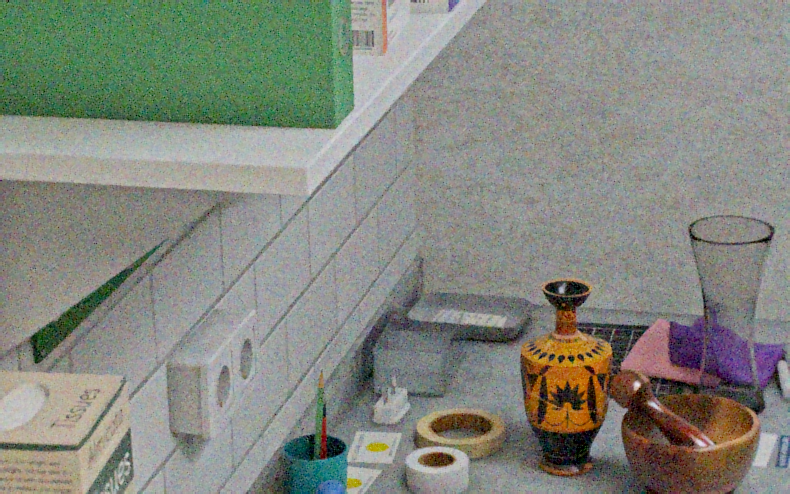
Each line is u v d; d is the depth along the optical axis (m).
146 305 2.130
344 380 2.791
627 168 3.040
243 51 1.640
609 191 3.056
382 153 2.941
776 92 2.956
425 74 3.066
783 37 2.930
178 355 2.205
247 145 1.613
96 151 1.609
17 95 1.693
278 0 1.621
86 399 1.549
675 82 2.985
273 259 2.509
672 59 2.975
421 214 3.134
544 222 3.094
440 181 3.111
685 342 2.874
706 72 2.970
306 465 2.463
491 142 3.075
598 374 2.563
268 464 2.526
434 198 3.122
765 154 2.987
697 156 3.010
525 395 2.596
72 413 1.527
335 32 1.628
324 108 1.640
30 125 1.675
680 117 2.999
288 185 1.571
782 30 2.927
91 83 1.676
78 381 1.579
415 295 3.123
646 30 2.971
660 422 2.532
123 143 1.626
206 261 2.289
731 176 3.008
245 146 1.611
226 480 2.393
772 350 2.903
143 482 2.150
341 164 2.755
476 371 2.914
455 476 2.572
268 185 1.575
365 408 2.813
